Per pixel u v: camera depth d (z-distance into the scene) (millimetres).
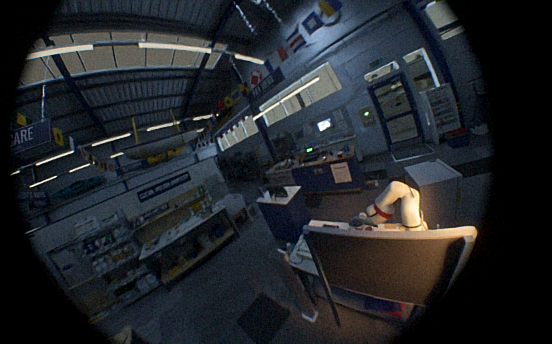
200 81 6294
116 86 3548
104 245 1274
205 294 1340
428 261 172
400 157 2397
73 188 3492
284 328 691
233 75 6615
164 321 879
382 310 407
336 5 1513
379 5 1776
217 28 3647
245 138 7592
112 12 1546
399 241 249
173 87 5572
